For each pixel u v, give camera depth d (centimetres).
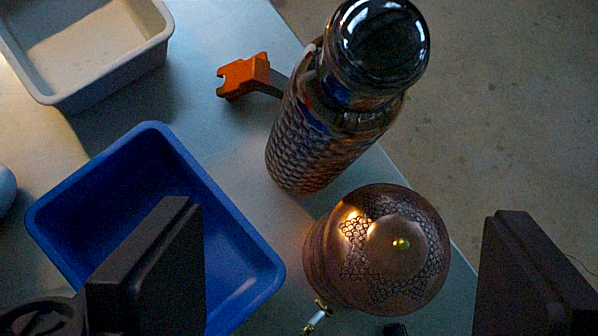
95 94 48.0
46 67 50.4
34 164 48.8
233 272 48.6
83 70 50.8
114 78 47.4
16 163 48.6
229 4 54.6
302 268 49.9
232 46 53.6
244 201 50.5
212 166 50.8
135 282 8.1
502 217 10.5
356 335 49.2
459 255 52.1
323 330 48.9
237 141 51.6
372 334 49.4
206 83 52.5
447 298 51.0
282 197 51.1
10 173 45.8
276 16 55.0
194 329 11.2
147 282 8.3
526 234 9.6
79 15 51.9
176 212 10.4
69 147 49.5
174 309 9.8
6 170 45.6
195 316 11.3
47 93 46.8
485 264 10.8
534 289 8.1
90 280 7.8
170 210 10.5
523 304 8.5
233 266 48.7
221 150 51.3
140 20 52.1
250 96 52.8
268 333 48.3
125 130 50.5
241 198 50.5
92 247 47.5
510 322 9.2
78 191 43.8
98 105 50.7
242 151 51.5
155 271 8.7
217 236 49.1
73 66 50.7
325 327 49.0
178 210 10.5
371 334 49.4
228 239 49.0
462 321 50.7
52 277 46.9
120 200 48.7
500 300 9.8
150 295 8.5
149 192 49.2
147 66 49.9
